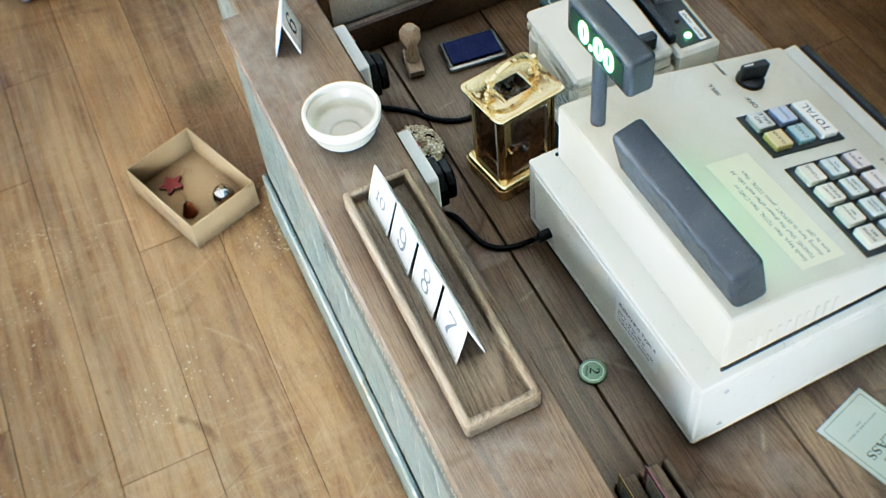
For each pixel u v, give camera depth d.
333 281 2.054
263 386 2.291
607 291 1.163
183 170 2.668
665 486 1.071
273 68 1.296
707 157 1.124
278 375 2.308
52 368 2.357
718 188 1.093
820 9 2.860
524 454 0.970
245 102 2.807
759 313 1.004
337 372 2.299
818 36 2.800
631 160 1.055
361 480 2.145
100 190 2.660
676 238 1.053
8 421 2.285
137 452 2.219
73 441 2.245
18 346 2.399
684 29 1.335
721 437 1.124
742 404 1.102
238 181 2.609
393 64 1.496
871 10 2.844
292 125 1.237
